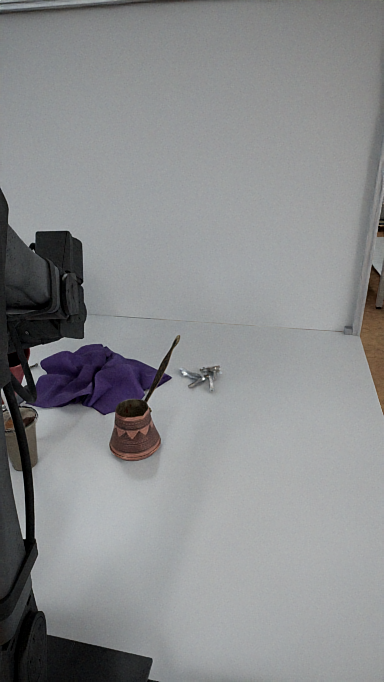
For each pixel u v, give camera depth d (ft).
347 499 2.139
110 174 3.687
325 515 2.054
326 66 3.049
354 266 3.599
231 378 3.183
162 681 1.454
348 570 1.801
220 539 1.946
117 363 3.186
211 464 2.377
